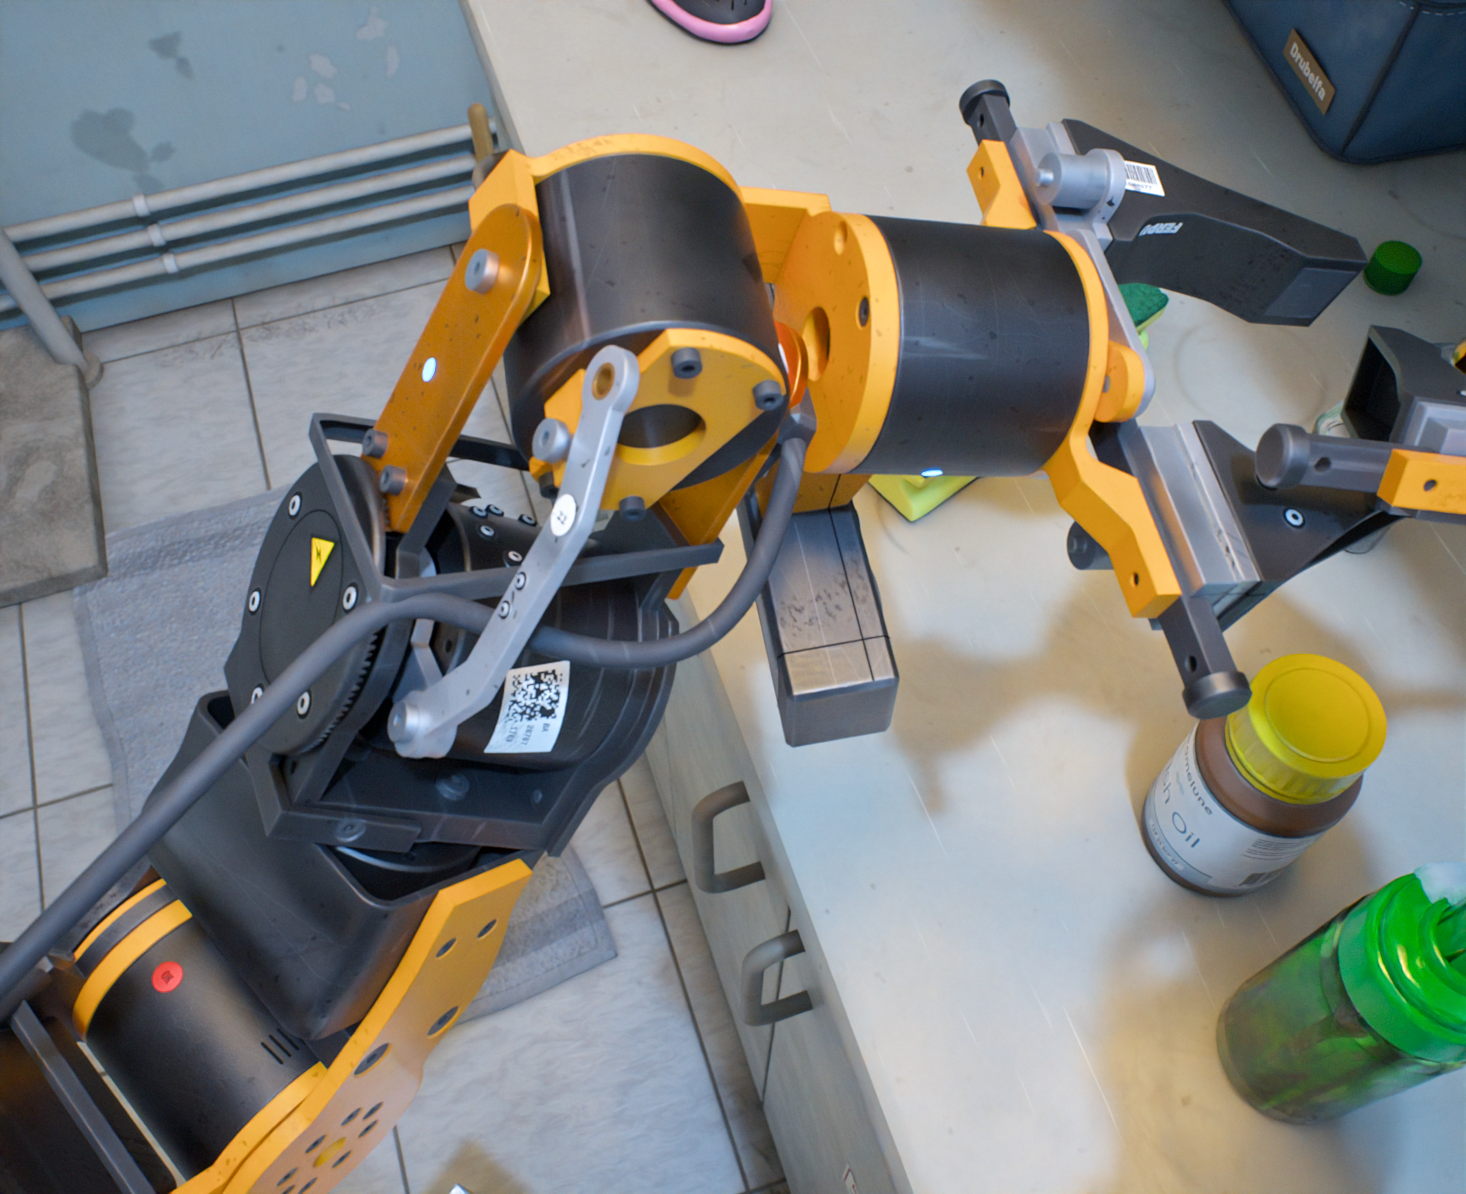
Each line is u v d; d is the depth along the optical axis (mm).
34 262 1635
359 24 1545
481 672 245
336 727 268
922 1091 465
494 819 305
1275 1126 459
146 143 1581
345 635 238
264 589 293
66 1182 284
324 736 262
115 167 1594
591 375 238
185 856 304
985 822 515
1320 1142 457
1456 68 648
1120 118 720
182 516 1623
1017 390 277
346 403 1722
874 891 501
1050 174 314
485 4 767
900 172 698
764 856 706
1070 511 290
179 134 1586
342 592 262
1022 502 592
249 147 1632
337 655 238
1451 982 347
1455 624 561
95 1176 294
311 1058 321
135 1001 327
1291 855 457
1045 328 276
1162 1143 456
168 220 1681
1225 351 636
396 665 263
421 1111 1283
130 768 1455
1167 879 504
